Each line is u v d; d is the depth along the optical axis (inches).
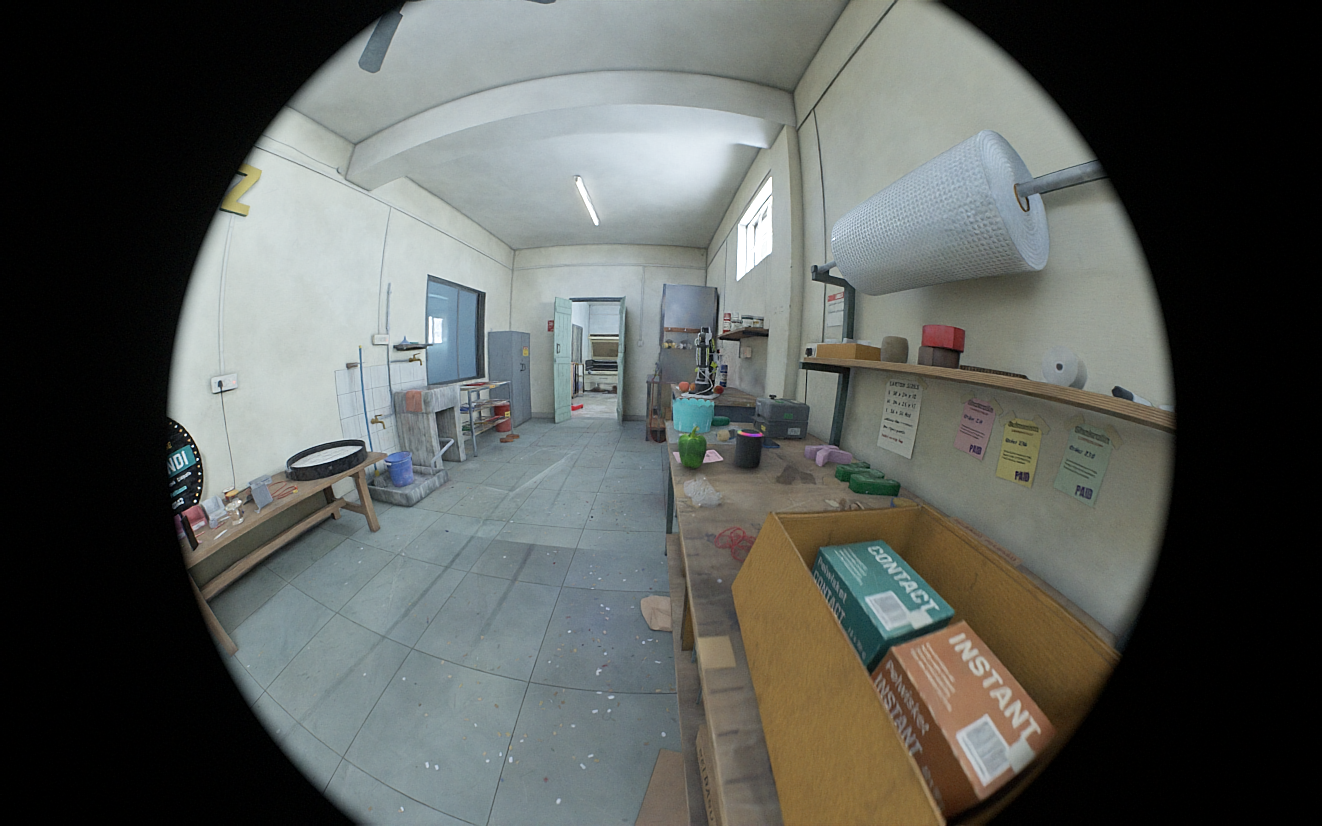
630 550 66.42
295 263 32.55
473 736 20.31
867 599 9.96
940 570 11.67
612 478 106.83
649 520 80.28
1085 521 7.86
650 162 83.72
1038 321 12.12
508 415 158.06
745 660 10.85
